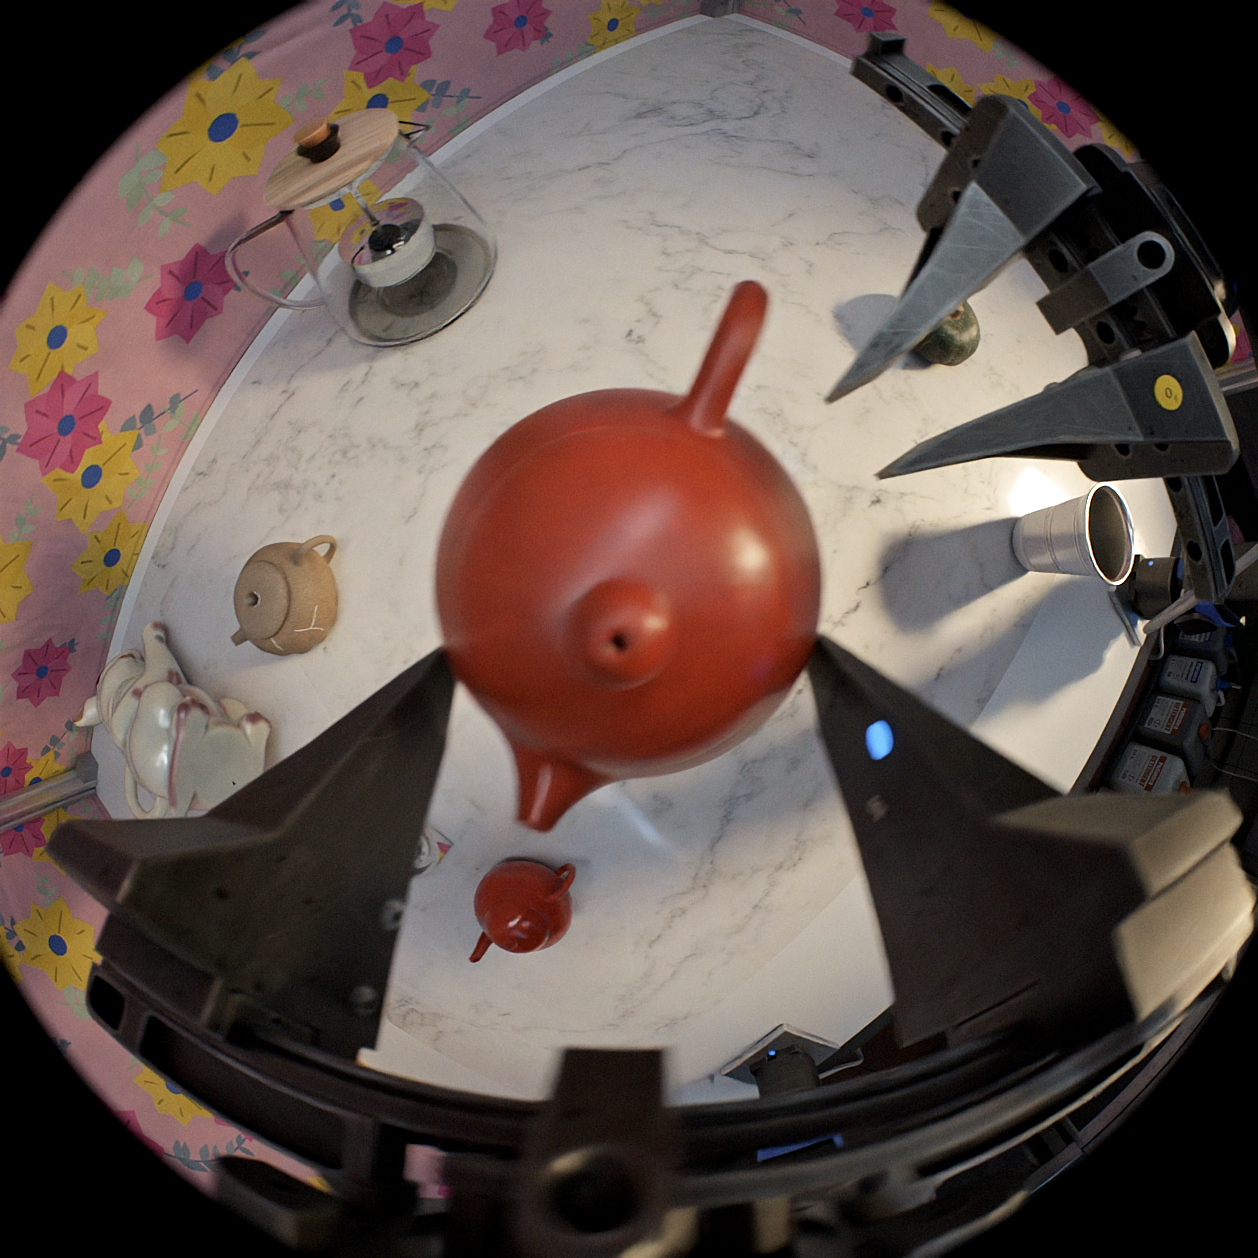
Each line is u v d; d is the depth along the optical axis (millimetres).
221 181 165
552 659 64
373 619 337
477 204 312
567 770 83
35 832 231
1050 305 69
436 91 236
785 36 281
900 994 59
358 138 152
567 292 319
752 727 83
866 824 75
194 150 120
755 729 87
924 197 77
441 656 97
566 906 316
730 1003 356
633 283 318
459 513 77
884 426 322
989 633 330
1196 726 758
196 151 122
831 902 348
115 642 345
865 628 332
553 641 63
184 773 237
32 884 186
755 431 324
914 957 57
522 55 247
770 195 308
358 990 59
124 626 344
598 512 61
